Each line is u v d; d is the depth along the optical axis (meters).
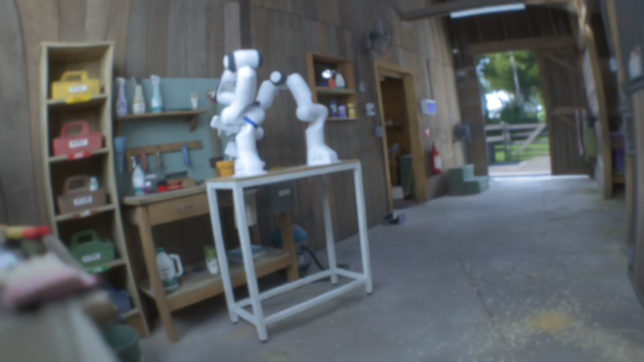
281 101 3.418
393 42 5.231
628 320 1.324
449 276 2.608
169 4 2.402
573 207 3.943
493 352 1.488
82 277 0.397
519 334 1.578
